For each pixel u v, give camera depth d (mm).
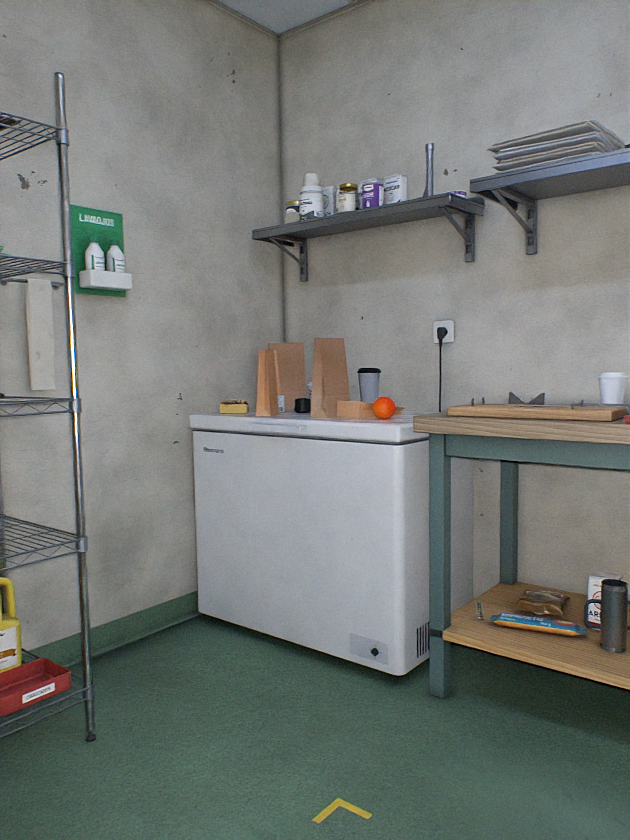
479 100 2506
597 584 2035
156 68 2563
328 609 2316
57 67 2253
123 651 2482
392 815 1558
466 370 2624
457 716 1987
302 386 2890
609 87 2224
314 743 1859
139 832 1516
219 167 2833
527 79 2389
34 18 2184
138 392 2561
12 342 2172
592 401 2336
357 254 2901
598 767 1727
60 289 2295
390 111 2745
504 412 1899
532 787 1651
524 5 2376
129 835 1507
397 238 2771
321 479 2290
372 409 2404
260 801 1616
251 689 2174
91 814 1580
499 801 1601
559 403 2408
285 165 3112
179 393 2716
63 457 2329
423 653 2255
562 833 1489
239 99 2906
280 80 3091
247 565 2550
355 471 2198
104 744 1872
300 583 2388
